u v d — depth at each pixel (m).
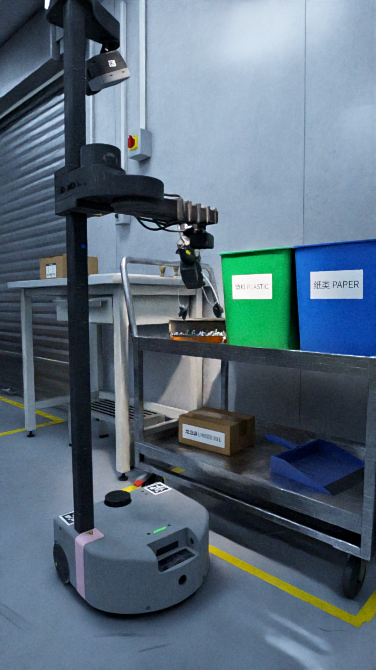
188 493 1.558
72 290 0.945
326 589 1.027
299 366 1.029
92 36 1.027
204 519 1.059
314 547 1.208
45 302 2.887
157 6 2.059
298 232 1.626
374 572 1.089
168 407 2.102
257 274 1.219
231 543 1.232
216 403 1.965
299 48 1.569
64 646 0.852
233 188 1.821
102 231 2.479
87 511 0.999
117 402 1.644
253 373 1.812
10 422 2.464
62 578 1.054
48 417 2.572
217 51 1.829
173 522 1.045
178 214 1.057
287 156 1.636
